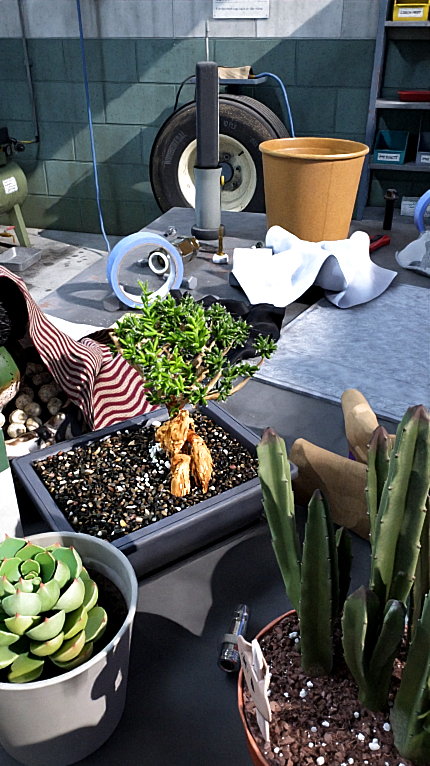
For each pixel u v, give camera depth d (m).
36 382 0.511
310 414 0.579
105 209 3.930
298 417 0.575
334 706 0.240
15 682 0.268
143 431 0.458
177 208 1.257
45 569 0.298
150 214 3.858
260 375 0.635
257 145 3.031
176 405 0.402
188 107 3.061
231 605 0.386
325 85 3.237
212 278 0.899
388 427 0.560
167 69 3.425
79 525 0.370
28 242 3.711
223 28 3.249
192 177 3.308
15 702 0.259
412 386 0.615
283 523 0.266
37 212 4.080
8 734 0.282
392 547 0.207
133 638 0.365
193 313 0.378
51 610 0.280
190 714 0.324
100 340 0.686
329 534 0.235
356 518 0.431
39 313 0.475
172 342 0.383
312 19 3.113
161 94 3.497
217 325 0.387
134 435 0.454
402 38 3.044
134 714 0.324
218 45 3.294
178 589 0.397
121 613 0.307
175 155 3.176
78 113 3.687
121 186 3.826
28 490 0.395
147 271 0.926
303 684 0.248
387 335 0.718
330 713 0.237
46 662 0.292
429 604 0.196
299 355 0.674
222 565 0.415
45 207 4.046
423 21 2.735
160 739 0.313
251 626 0.372
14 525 0.357
